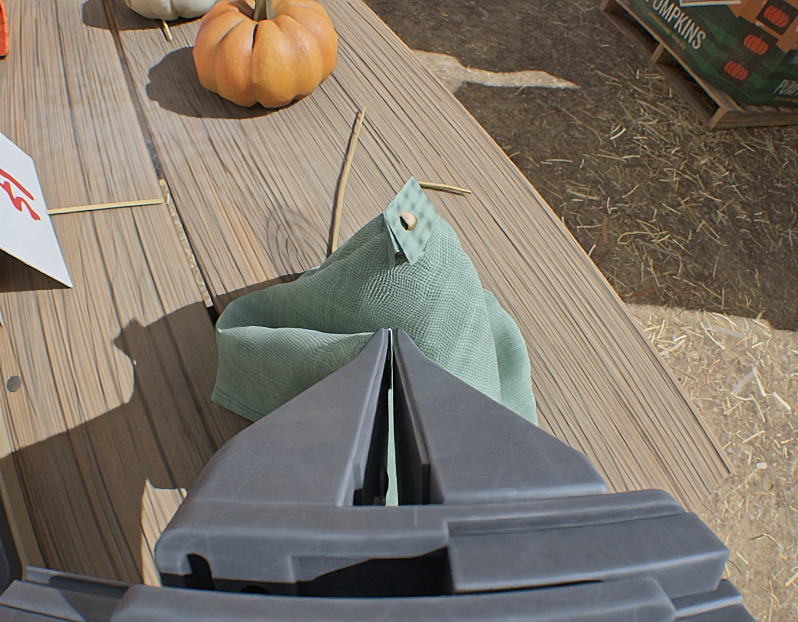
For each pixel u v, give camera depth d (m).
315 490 0.052
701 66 1.901
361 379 0.088
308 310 0.159
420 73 0.330
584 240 1.491
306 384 0.147
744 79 1.829
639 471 0.220
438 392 0.081
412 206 0.132
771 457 1.248
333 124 0.291
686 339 1.387
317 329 0.163
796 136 2.210
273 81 0.258
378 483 0.086
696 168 1.809
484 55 1.889
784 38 1.585
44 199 0.234
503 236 0.271
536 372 0.235
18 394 0.186
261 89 0.261
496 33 1.999
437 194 0.277
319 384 0.085
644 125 1.872
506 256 0.265
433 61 1.804
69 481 0.175
